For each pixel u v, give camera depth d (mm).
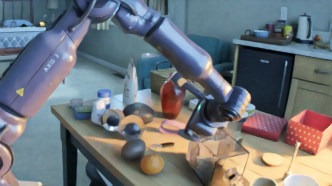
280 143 625
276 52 1613
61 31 405
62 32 405
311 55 1254
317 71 1217
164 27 395
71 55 397
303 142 551
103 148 743
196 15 2986
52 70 389
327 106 1121
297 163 497
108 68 4828
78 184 1593
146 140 779
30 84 386
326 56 1146
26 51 400
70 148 1055
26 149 2045
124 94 1117
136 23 402
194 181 541
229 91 398
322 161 459
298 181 347
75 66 4982
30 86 386
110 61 4833
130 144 664
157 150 713
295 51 1374
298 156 527
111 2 394
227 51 2475
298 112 1334
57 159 1911
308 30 1545
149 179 575
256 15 2226
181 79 504
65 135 1038
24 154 1965
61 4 6577
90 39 5513
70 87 3737
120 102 1122
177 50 395
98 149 738
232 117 385
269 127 694
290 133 607
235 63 1907
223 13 2616
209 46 2514
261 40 1668
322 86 1172
